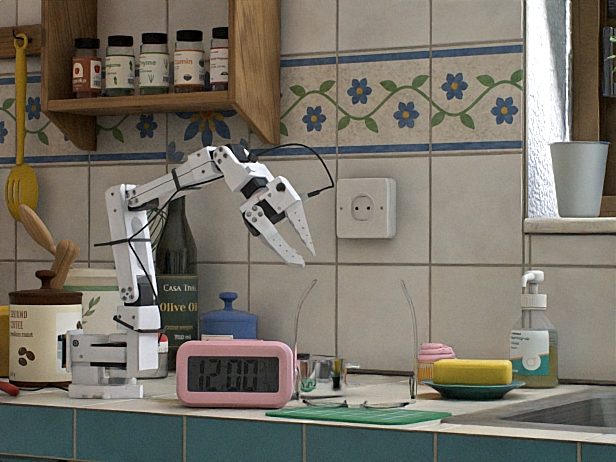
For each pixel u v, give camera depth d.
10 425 1.955
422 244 2.369
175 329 2.476
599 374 2.231
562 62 2.419
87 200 2.681
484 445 1.641
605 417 2.056
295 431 1.753
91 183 2.677
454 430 1.675
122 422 1.870
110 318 2.494
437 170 2.358
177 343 2.476
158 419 1.844
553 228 2.256
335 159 2.445
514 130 2.297
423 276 2.368
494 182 2.312
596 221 2.224
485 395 2.013
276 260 2.495
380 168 2.405
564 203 2.280
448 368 2.029
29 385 2.162
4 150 2.772
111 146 2.657
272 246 1.922
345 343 2.433
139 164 2.630
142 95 2.470
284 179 1.944
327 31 2.453
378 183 2.377
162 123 2.606
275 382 1.889
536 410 1.892
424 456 1.674
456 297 2.341
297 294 2.476
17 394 2.041
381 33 2.406
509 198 2.301
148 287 2.033
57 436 1.918
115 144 2.653
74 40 2.620
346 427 1.722
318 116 2.460
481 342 2.321
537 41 2.335
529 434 1.642
